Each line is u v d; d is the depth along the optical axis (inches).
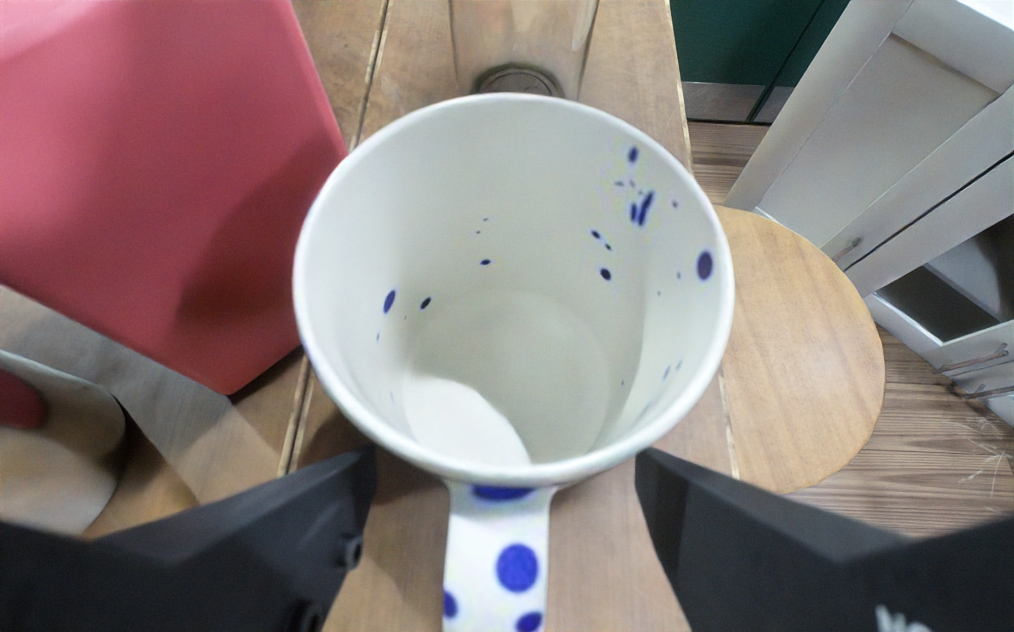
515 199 5.30
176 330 5.22
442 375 6.86
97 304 4.34
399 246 5.09
